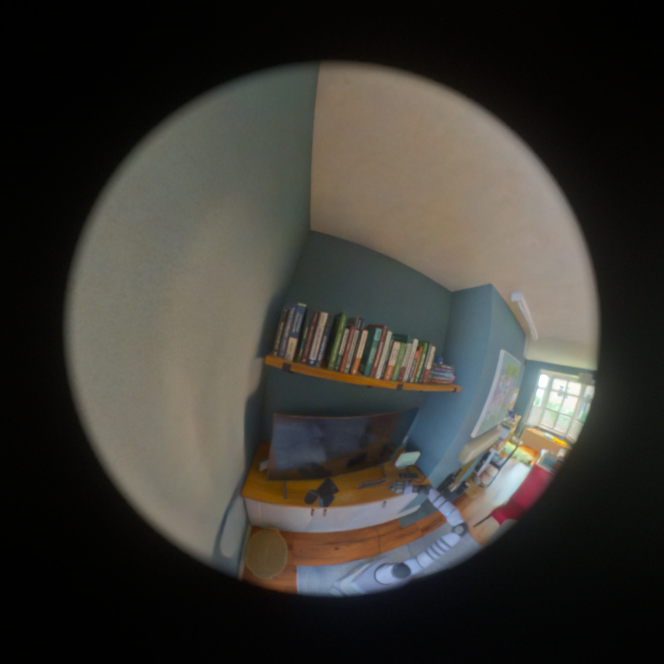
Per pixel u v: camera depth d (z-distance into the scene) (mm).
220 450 254
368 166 304
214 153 58
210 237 144
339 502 435
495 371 640
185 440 131
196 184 71
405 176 296
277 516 386
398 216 514
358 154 262
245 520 309
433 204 363
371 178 355
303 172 317
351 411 885
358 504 425
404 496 519
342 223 688
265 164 154
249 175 141
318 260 824
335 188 447
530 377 1482
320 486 530
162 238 69
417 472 656
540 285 270
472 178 166
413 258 804
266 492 404
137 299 62
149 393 79
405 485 459
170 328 119
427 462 673
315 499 437
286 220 399
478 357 647
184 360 152
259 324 487
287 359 540
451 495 671
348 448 592
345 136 198
